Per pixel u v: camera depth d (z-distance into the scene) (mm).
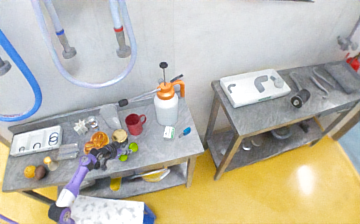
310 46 1207
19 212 1372
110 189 1379
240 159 1509
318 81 1180
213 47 1020
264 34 1030
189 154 959
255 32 1004
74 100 1037
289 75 1204
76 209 903
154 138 1013
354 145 1844
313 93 1105
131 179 1437
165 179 1444
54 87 923
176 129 1050
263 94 1083
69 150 930
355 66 1324
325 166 1705
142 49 913
